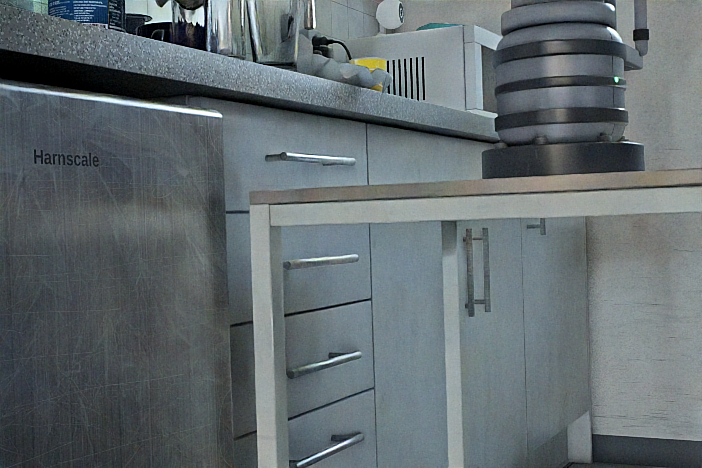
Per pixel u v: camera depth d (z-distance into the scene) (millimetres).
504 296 2253
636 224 2850
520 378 2341
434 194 1086
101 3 1153
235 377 1299
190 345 1148
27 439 924
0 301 899
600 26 1253
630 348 2866
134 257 1064
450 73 2523
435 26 2723
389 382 1710
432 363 1878
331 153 1545
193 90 1226
